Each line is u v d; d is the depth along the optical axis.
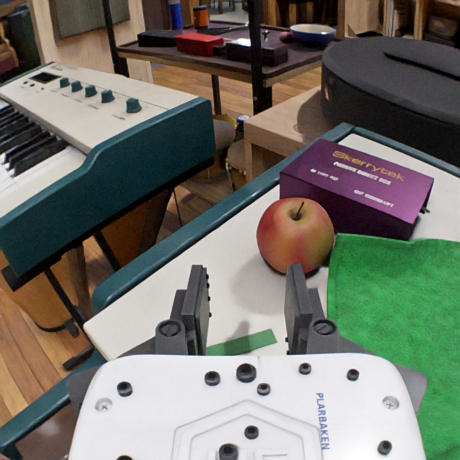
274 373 0.106
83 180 0.372
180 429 0.090
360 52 0.683
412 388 0.120
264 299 0.302
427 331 0.259
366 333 0.264
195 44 1.060
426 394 0.214
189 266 0.334
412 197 0.309
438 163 0.433
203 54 1.058
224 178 1.440
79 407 0.116
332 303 0.288
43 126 0.509
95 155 0.372
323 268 0.322
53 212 0.360
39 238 0.358
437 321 0.264
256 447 0.084
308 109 0.763
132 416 0.093
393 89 0.523
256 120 0.732
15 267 0.348
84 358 1.213
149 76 2.552
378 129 0.550
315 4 4.935
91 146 0.388
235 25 1.418
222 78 3.178
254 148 0.771
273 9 4.399
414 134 0.503
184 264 0.336
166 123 0.420
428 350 0.246
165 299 0.307
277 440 0.086
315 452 0.082
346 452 0.080
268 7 4.319
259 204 0.393
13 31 2.243
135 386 0.103
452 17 3.610
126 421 0.091
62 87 0.572
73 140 0.418
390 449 0.078
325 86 0.613
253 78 0.863
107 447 0.083
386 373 0.104
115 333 0.283
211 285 0.316
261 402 0.097
